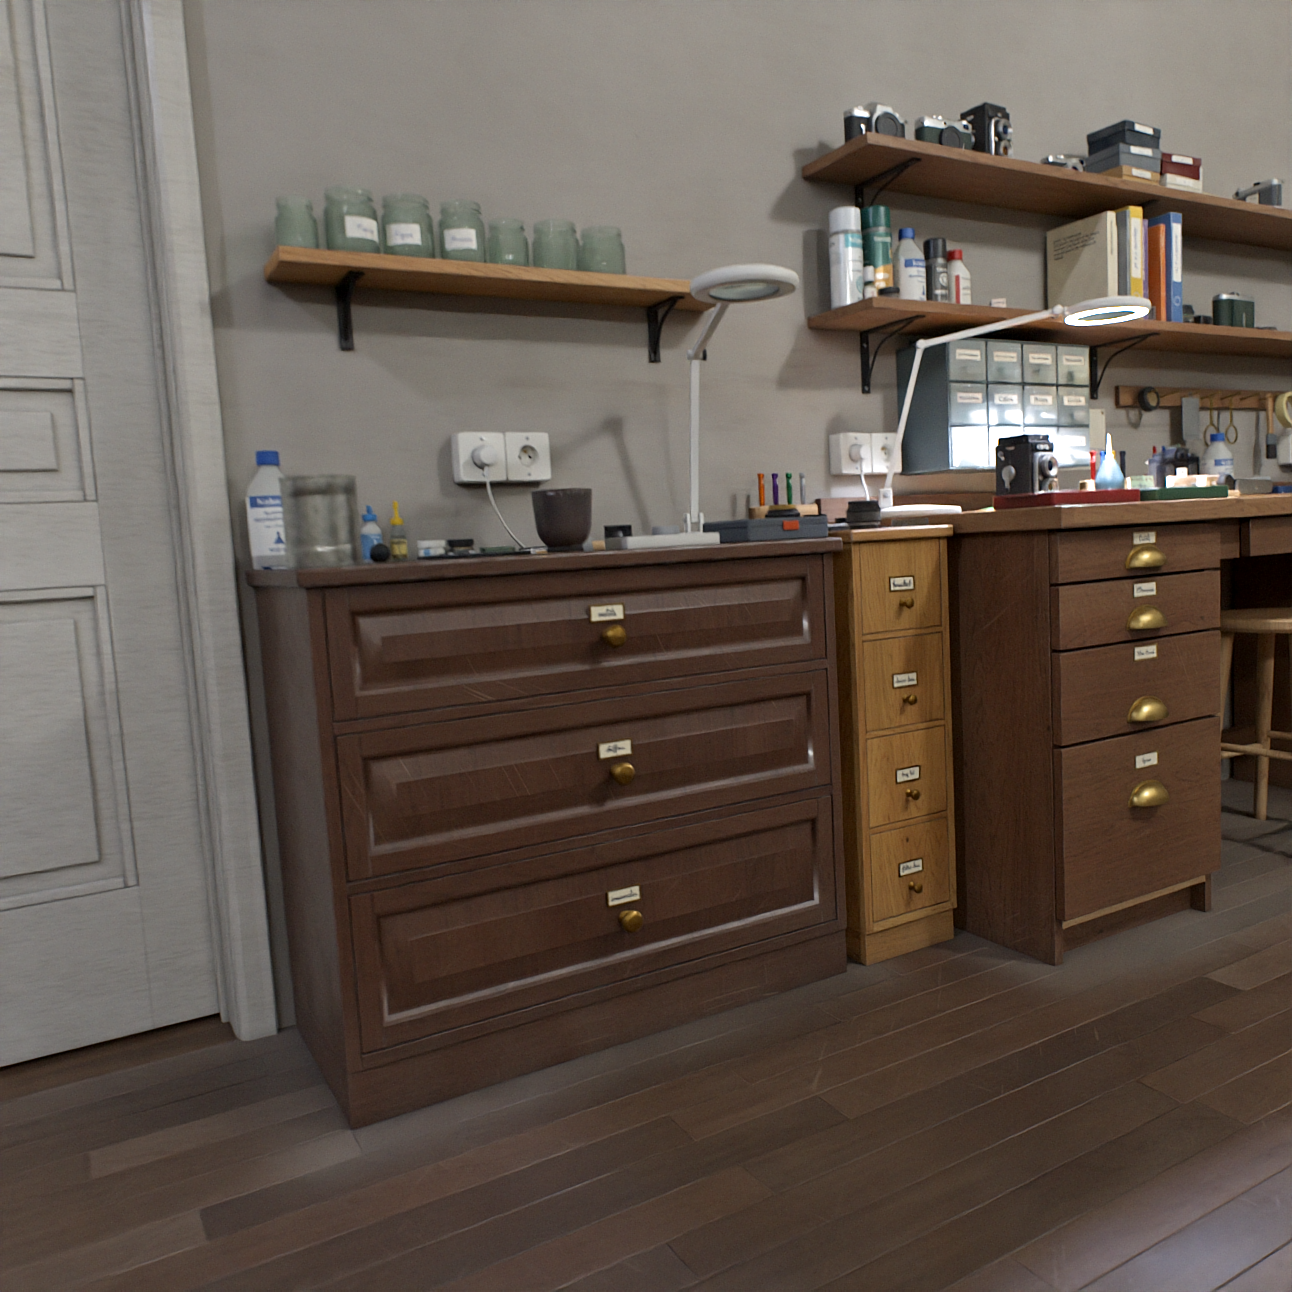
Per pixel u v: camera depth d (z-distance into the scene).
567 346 1.902
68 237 1.604
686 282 1.871
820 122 2.151
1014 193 2.312
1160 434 2.746
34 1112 1.494
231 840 1.651
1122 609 1.791
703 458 2.059
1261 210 2.576
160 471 1.683
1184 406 2.718
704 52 2.008
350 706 1.363
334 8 1.671
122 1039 1.712
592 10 1.889
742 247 2.075
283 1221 1.216
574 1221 1.186
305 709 1.400
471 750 1.456
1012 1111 1.358
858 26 2.185
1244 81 2.837
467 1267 1.120
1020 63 2.421
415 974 1.428
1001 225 2.420
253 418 1.646
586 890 1.554
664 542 1.583
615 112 1.923
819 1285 1.064
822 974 1.786
